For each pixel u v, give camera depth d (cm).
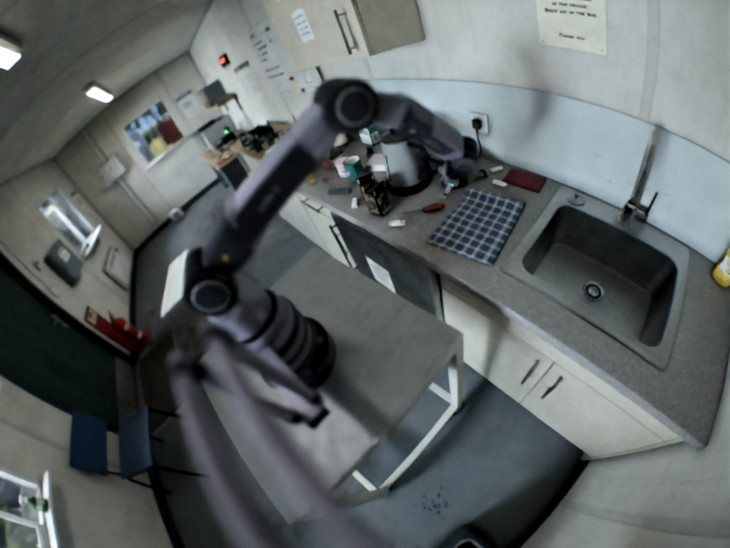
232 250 38.5
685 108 31.8
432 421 130.1
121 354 208.4
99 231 299.9
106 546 54.9
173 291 278.5
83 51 78.4
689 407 30.2
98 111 239.3
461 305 92.6
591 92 53.7
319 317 75.0
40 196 172.3
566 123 67.6
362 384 59.6
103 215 330.4
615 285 71.2
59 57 60.3
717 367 30.0
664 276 55.8
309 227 212.6
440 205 91.0
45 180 190.9
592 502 54.8
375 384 58.8
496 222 81.2
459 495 101.9
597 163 67.4
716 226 38.7
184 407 15.5
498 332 83.7
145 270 344.8
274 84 191.0
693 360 35.2
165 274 311.1
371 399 56.8
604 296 70.7
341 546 7.4
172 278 297.5
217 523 112.8
